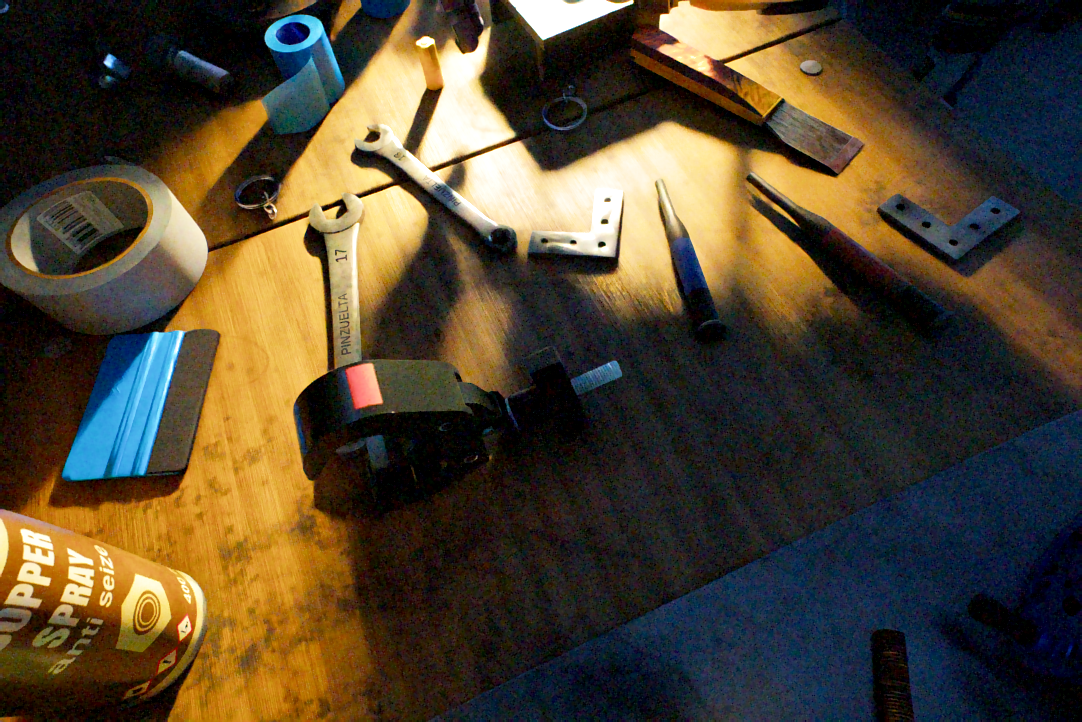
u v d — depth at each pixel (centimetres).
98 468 39.3
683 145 49.4
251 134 53.4
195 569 36.4
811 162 47.7
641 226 46.0
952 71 67.5
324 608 34.9
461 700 32.3
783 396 38.9
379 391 28.8
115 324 43.7
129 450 39.8
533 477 37.5
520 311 43.2
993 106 172.8
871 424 37.7
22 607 24.5
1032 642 29.4
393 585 35.2
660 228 45.8
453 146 51.1
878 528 34.7
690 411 38.9
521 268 44.9
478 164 50.0
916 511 35.0
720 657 32.2
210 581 36.0
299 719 32.4
